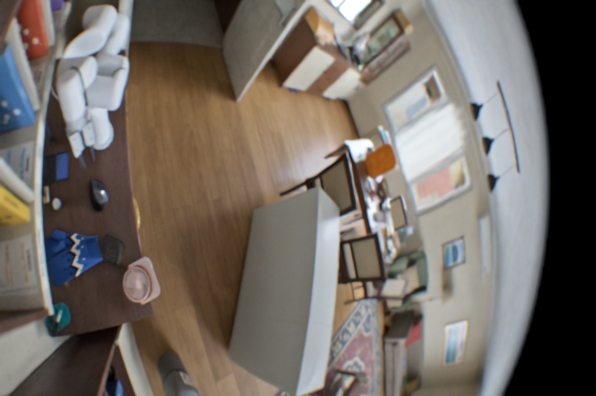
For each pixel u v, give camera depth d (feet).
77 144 1.607
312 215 4.370
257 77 8.629
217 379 4.525
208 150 6.386
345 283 6.079
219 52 7.907
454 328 5.488
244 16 6.342
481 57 2.081
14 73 0.670
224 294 5.387
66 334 1.618
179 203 5.479
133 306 2.244
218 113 6.981
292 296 3.958
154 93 5.942
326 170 5.551
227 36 7.654
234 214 6.239
